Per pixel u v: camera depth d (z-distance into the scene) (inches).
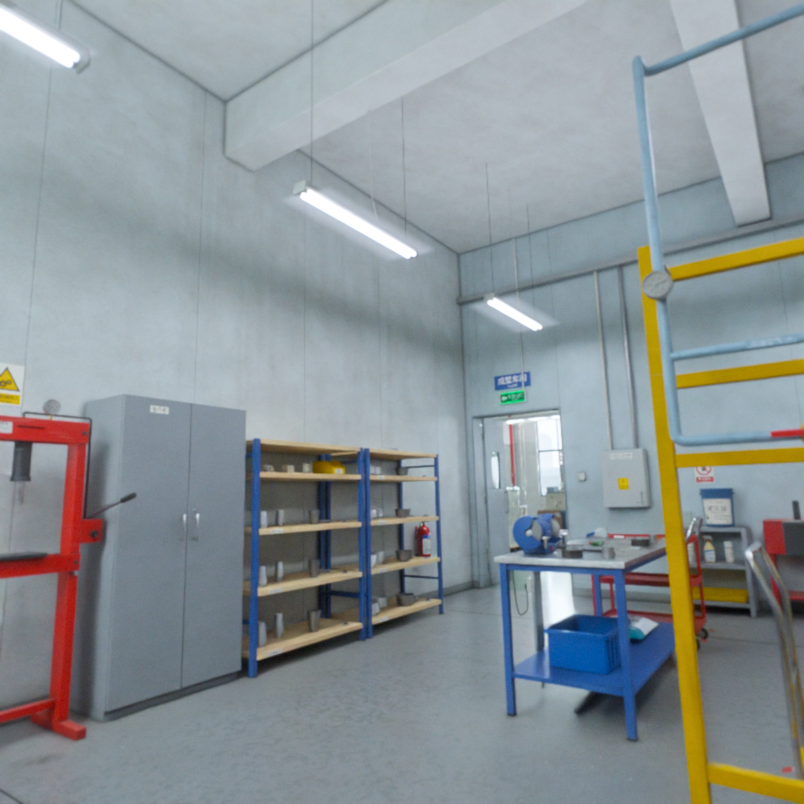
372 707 127.83
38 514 132.23
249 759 103.55
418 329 275.87
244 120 185.75
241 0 154.02
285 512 193.56
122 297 155.07
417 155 225.77
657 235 71.79
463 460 296.74
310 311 215.22
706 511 223.10
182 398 166.48
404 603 215.32
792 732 72.06
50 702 118.56
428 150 222.69
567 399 273.17
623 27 166.09
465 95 192.65
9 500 127.81
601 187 252.78
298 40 167.88
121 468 130.82
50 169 143.49
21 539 128.84
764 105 201.39
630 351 259.15
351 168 233.53
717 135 177.39
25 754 107.96
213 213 183.46
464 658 164.68
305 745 108.87
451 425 290.88
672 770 95.59
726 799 86.22
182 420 145.06
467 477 298.09
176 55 172.37
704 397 239.60
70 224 145.95
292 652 175.80
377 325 248.97
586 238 277.56
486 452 306.64
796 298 225.24
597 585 175.19
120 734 116.26
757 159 190.84
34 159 140.64
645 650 136.29
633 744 105.80
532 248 293.42
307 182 138.30
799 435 59.57
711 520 220.99
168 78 175.43
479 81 186.30
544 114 203.27
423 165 232.67
